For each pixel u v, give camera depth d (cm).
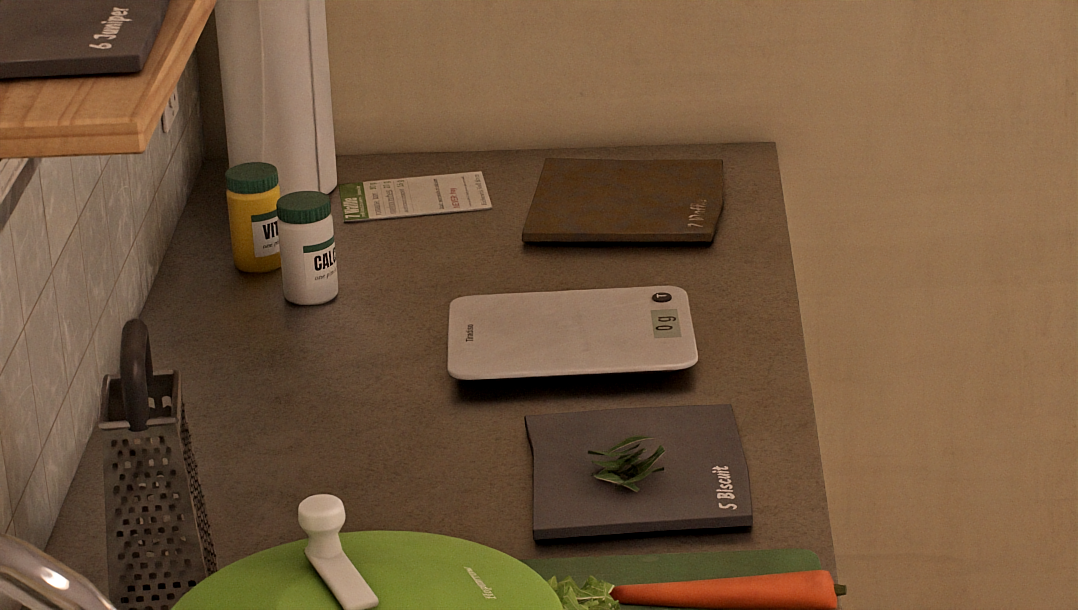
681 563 193.2
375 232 258.4
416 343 234.0
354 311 241.2
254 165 250.2
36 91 135.1
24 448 197.6
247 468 213.6
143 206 246.3
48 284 207.0
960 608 300.5
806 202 280.1
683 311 232.7
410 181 269.8
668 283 243.0
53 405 207.6
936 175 277.9
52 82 136.2
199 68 277.6
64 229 213.1
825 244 282.1
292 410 223.0
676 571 192.2
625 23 272.8
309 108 262.7
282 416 222.0
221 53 262.0
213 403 225.1
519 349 227.4
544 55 274.8
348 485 209.9
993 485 293.4
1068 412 289.0
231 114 263.5
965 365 287.3
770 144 274.6
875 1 270.1
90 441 219.7
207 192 271.1
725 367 225.8
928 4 269.9
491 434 216.7
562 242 253.4
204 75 277.9
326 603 159.2
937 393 288.9
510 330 231.1
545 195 261.4
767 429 214.6
